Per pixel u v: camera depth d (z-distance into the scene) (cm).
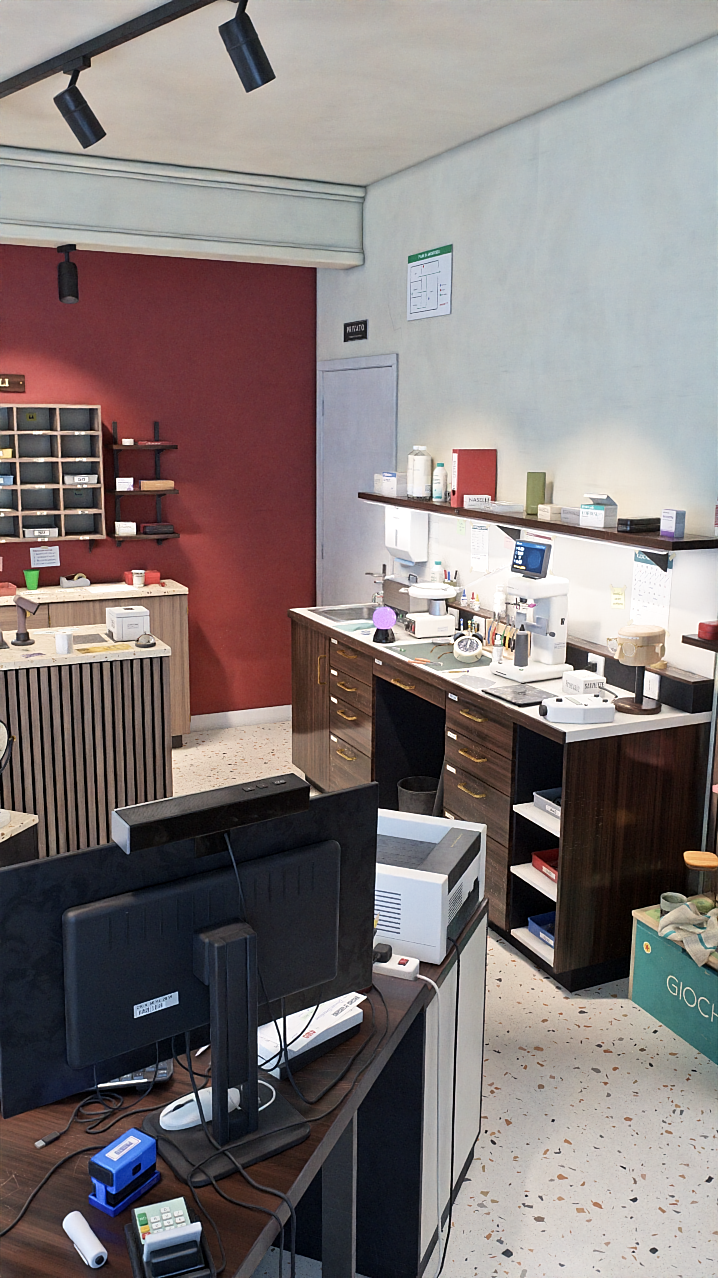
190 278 582.5
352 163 498.5
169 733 435.4
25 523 567.4
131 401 581.0
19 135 454.9
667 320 356.8
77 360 564.9
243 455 613.9
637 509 377.7
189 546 610.0
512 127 428.3
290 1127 164.4
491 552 464.6
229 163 501.2
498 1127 282.0
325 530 630.0
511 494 449.1
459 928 238.7
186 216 515.2
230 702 638.6
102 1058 153.4
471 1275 233.2
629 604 383.8
